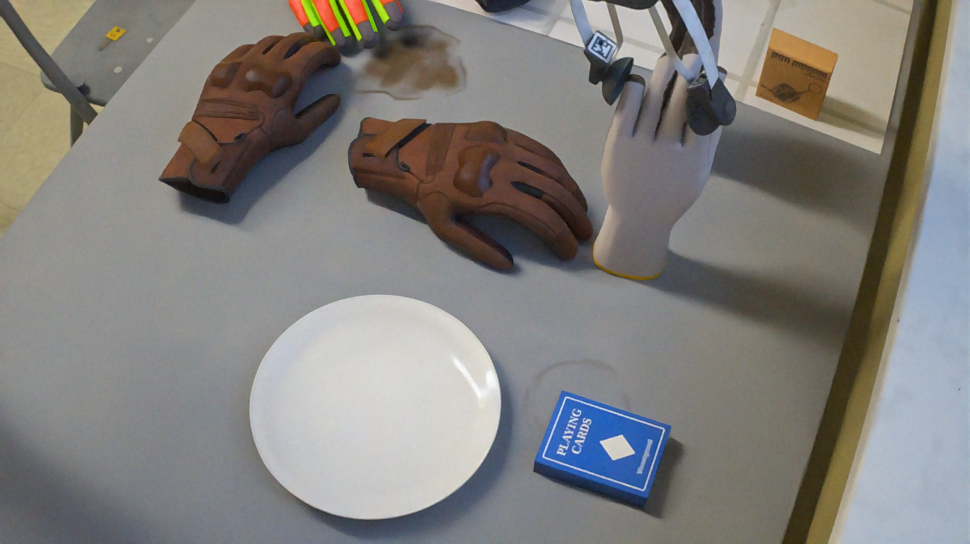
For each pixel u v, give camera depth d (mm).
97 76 1487
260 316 921
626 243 909
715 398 878
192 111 1057
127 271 946
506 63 1093
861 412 796
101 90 1471
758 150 1031
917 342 575
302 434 850
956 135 666
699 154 818
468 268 950
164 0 1579
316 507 801
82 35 1539
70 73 1493
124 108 1061
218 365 893
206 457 845
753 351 904
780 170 1017
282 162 1018
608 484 815
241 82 990
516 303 930
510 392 882
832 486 799
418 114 1052
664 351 904
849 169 1020
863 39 1125
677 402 877
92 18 1561
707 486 834
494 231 973
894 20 1147
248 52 1022
